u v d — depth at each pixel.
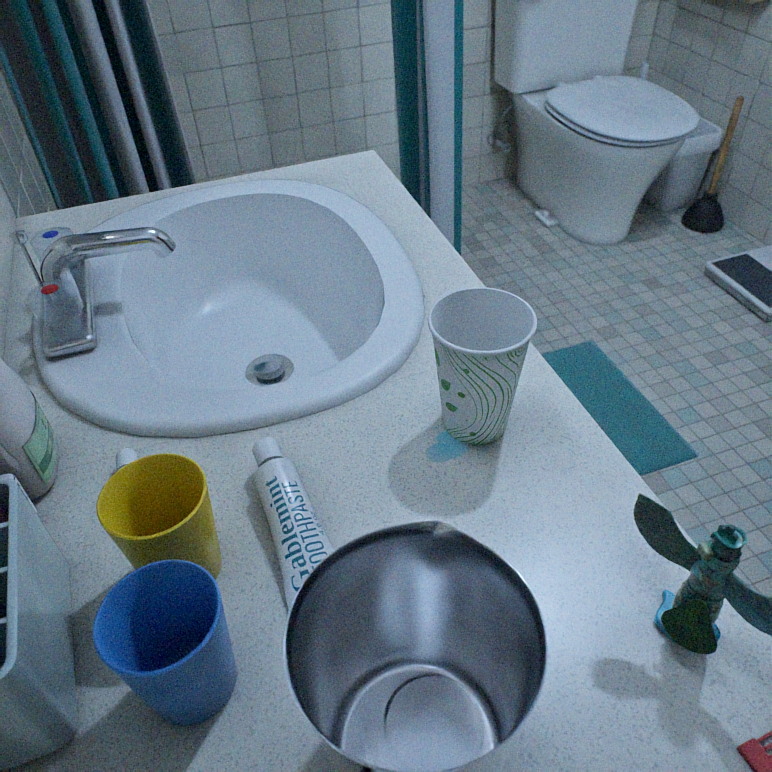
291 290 0.933
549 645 0.434
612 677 0.418
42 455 0.523
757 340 1.894
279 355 0.854
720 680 0.414
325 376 0.611
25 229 0.849
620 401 1.731
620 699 0.408
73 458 0.567
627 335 1.932
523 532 0.497
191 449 0.569
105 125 1.269
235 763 0.391
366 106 2.285
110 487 0.437
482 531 0.499
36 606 0.394
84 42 1.169
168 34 1.955
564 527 0.499
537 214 2.404
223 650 0.383
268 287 0.937
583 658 0.427
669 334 1.927
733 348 1.873
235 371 0.837
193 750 0.397
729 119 2.245
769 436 1.638
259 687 0.422
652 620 0.444
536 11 2.064
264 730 0.404
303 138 2.282
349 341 0.855
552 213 2.381
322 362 0.841
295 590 0.461
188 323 0.889
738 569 1.383
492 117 2.468
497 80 2.300
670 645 0.431
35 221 0.863
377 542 0.347
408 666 0.426
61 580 0.457
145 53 1.236
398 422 0.582
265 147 2.258
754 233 2.269
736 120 2.098
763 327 1.933
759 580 1.363
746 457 1.593
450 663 0.419
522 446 0.557
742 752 0.382
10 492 0.420
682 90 2.409
